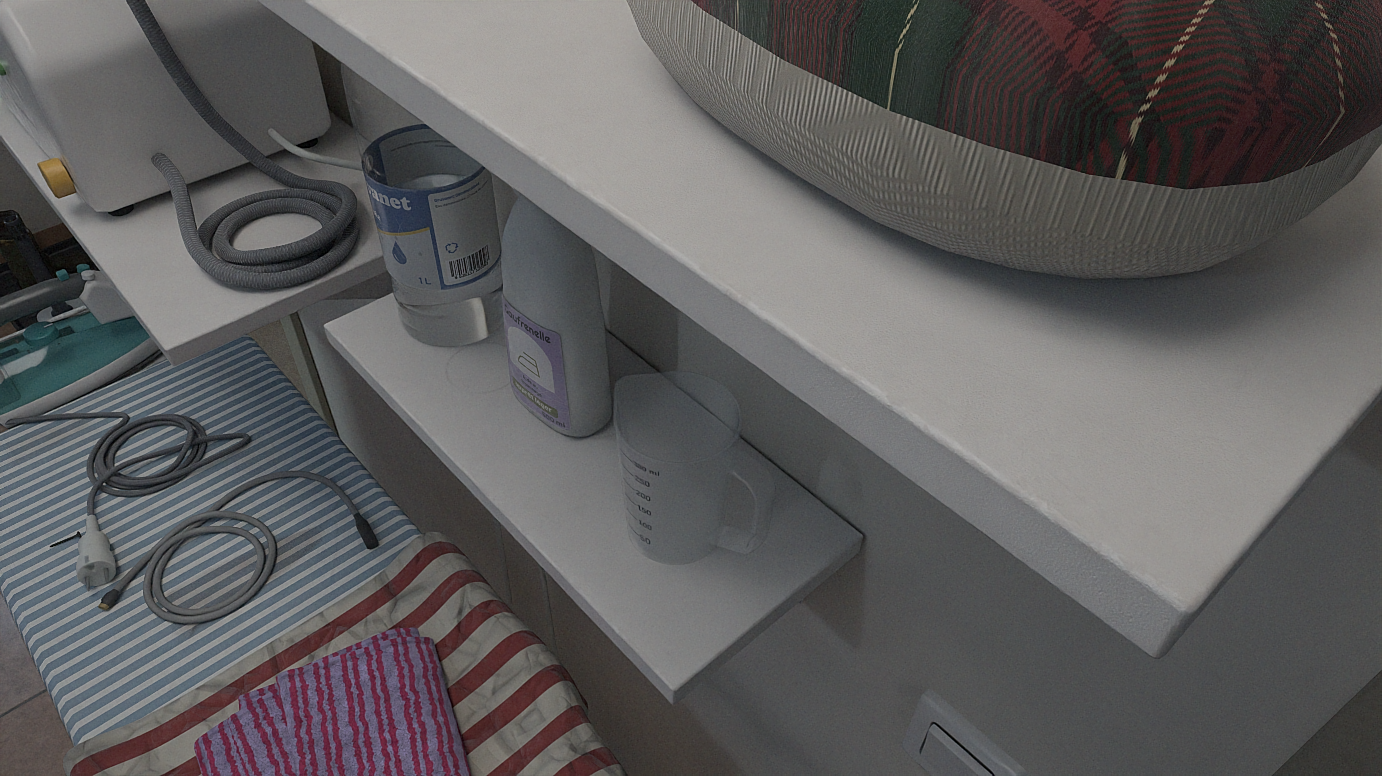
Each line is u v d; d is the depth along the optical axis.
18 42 0.743
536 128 0.294
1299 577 0.410
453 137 0.318
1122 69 0.187
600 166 0.280
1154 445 0.207
